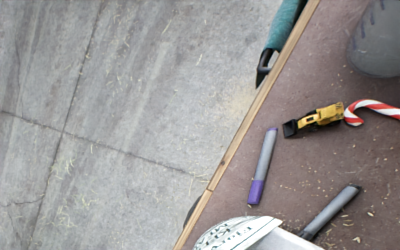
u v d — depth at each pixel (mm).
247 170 468
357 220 397
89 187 1663
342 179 401
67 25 1600
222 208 498
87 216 1701
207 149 1257
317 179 417
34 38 1755
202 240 430
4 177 2107
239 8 1118
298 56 411
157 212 1435
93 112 1577
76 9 1552
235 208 486
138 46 1377
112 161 1549
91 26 1512
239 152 471
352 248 404
